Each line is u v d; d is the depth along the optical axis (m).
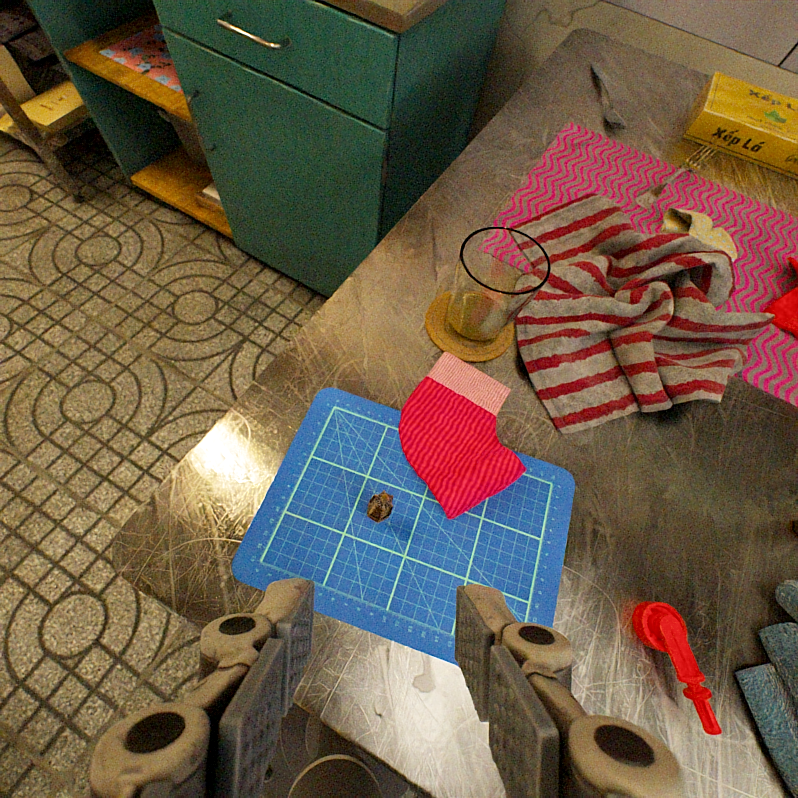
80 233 1.337
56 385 1.110
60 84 1.300
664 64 0.678
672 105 0.627
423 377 0.384
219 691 0.071
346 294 0.417
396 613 0.296
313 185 0.888
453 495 0.314
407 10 0.556
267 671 0.077
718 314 0.378
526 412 0.378
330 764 0.472
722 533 0.346
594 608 0.312
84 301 1.229
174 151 1.419
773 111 0.570
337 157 0.792
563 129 0.572
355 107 0.690
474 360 0.393
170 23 0.754
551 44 0.850
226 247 1.367
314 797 0.408
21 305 1.204
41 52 1.364
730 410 0.400
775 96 0.588
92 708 0.829
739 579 0.331
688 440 0.381
